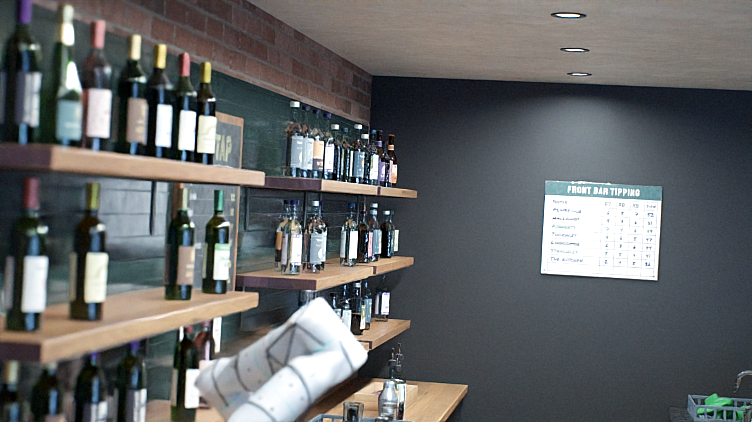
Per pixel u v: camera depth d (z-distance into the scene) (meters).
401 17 5.557
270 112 5.737
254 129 5.494
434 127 8.128
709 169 7.897
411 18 5.571
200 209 4.737
